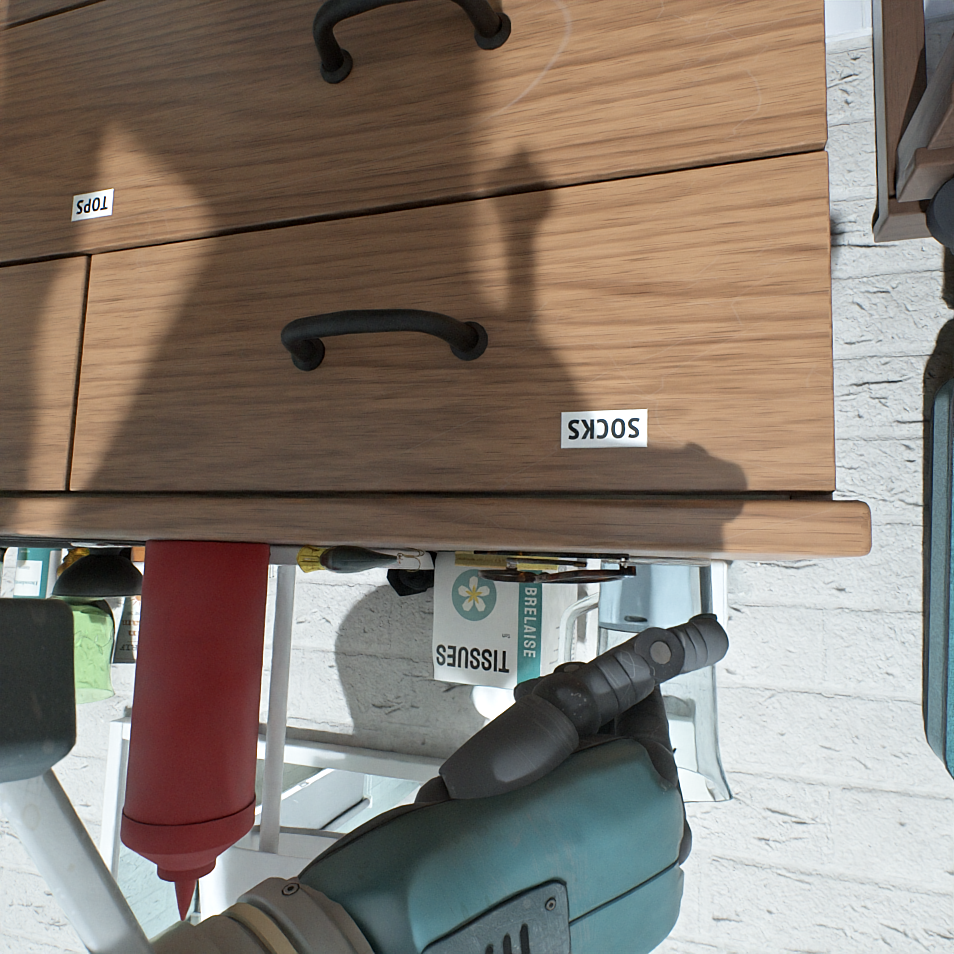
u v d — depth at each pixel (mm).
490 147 357
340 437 367
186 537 385
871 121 711
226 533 374
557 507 317
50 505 416
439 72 372
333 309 377
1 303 462
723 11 326
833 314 703
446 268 358
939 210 539
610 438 320
